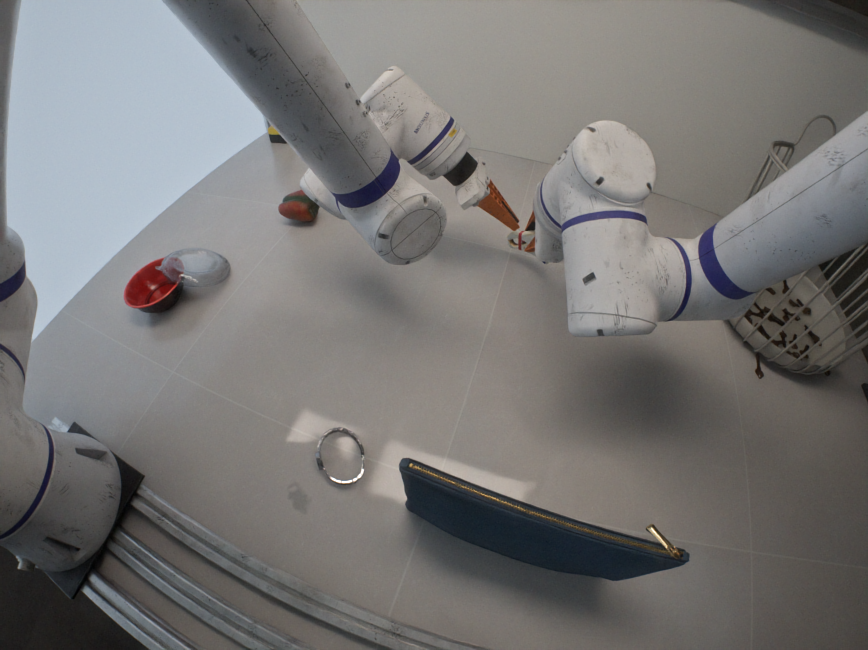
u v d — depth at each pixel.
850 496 0.407
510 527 0.297
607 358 0.596
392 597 0.376
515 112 0.935
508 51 0.810
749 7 0.521
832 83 0.539
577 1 0.662
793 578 0.347
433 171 0.545
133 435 0.483
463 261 0.736
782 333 0.623
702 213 0.913
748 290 0.302
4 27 0.176
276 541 0.410
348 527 0.429
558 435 0.512
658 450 0.491
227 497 0.441
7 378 0.285
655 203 0.922
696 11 0.577
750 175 0.793
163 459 0.464
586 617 0.355
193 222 0.834
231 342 0.604
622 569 0.281
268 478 0.463
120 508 0.379
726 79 0.655
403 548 0.415
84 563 0.326
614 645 0.330
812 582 0.338
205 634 0.326
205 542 0.378
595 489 0.460
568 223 0.383
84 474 0.348
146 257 0.752
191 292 0.679
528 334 0.626
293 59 0.248
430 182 0.926
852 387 0.543
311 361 0.585
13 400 0.286
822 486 0.425
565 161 0.373
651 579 0.377
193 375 0.559
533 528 0.283
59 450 0.327
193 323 0.629
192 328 0.621
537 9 0.706
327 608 0.345
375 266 0.724
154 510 0.395
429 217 0.433
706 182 0.867
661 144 0.847
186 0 0.180
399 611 0.366
